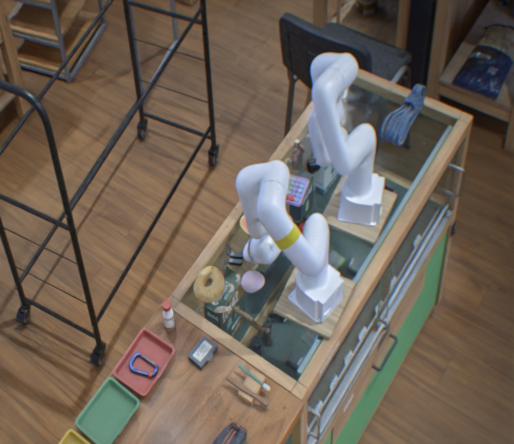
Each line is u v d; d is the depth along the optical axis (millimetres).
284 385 2476
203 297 2682
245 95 4632
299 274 2575
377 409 3413
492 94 3915
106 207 4373
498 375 3386
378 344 2936
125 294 4021
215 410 2476
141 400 2548
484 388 3367
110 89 4903
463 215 3867
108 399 2571
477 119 4179
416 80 4130
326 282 2533
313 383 2481
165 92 4786
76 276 4150
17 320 3999
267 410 2440
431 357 3494
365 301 2631
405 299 3036
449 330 3547
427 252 3094
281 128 4430
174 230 4185
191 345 2623
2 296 4177
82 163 4599
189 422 2472
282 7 4997
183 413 2493
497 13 4252
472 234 3797
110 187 4449
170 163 4456
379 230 2704
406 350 3391
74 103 4900
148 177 4432
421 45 3997
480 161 4025
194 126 4578
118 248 4195
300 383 2471
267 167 2341
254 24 4962
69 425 3675
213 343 2591
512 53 3964
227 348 2593
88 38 5130
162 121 4452
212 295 2674
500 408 3306
